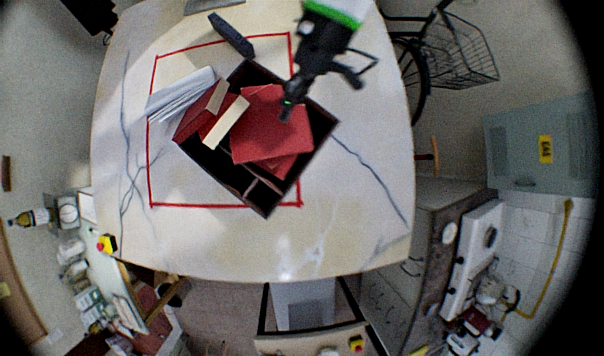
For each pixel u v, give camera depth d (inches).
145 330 20.23
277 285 41.92
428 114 38.03
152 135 18.51
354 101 18.57
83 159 29.96
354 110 18.53
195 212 18.15
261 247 17.99
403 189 18.16
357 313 25.00
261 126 13.92
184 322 49.67
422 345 16.02
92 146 18.52
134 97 18.74
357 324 21.83
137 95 18.75
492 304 8.16
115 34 19.35
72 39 20.20
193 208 18.17
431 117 37.04
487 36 13.80
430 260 17.26
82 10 14.77
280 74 18.71
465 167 26.87
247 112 13.83
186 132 13.62
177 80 17.09
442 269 16.91
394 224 18.00
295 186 18.24
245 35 18.95
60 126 22.00
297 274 17.84
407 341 16.25
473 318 11.19
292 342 21.03
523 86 9.81
